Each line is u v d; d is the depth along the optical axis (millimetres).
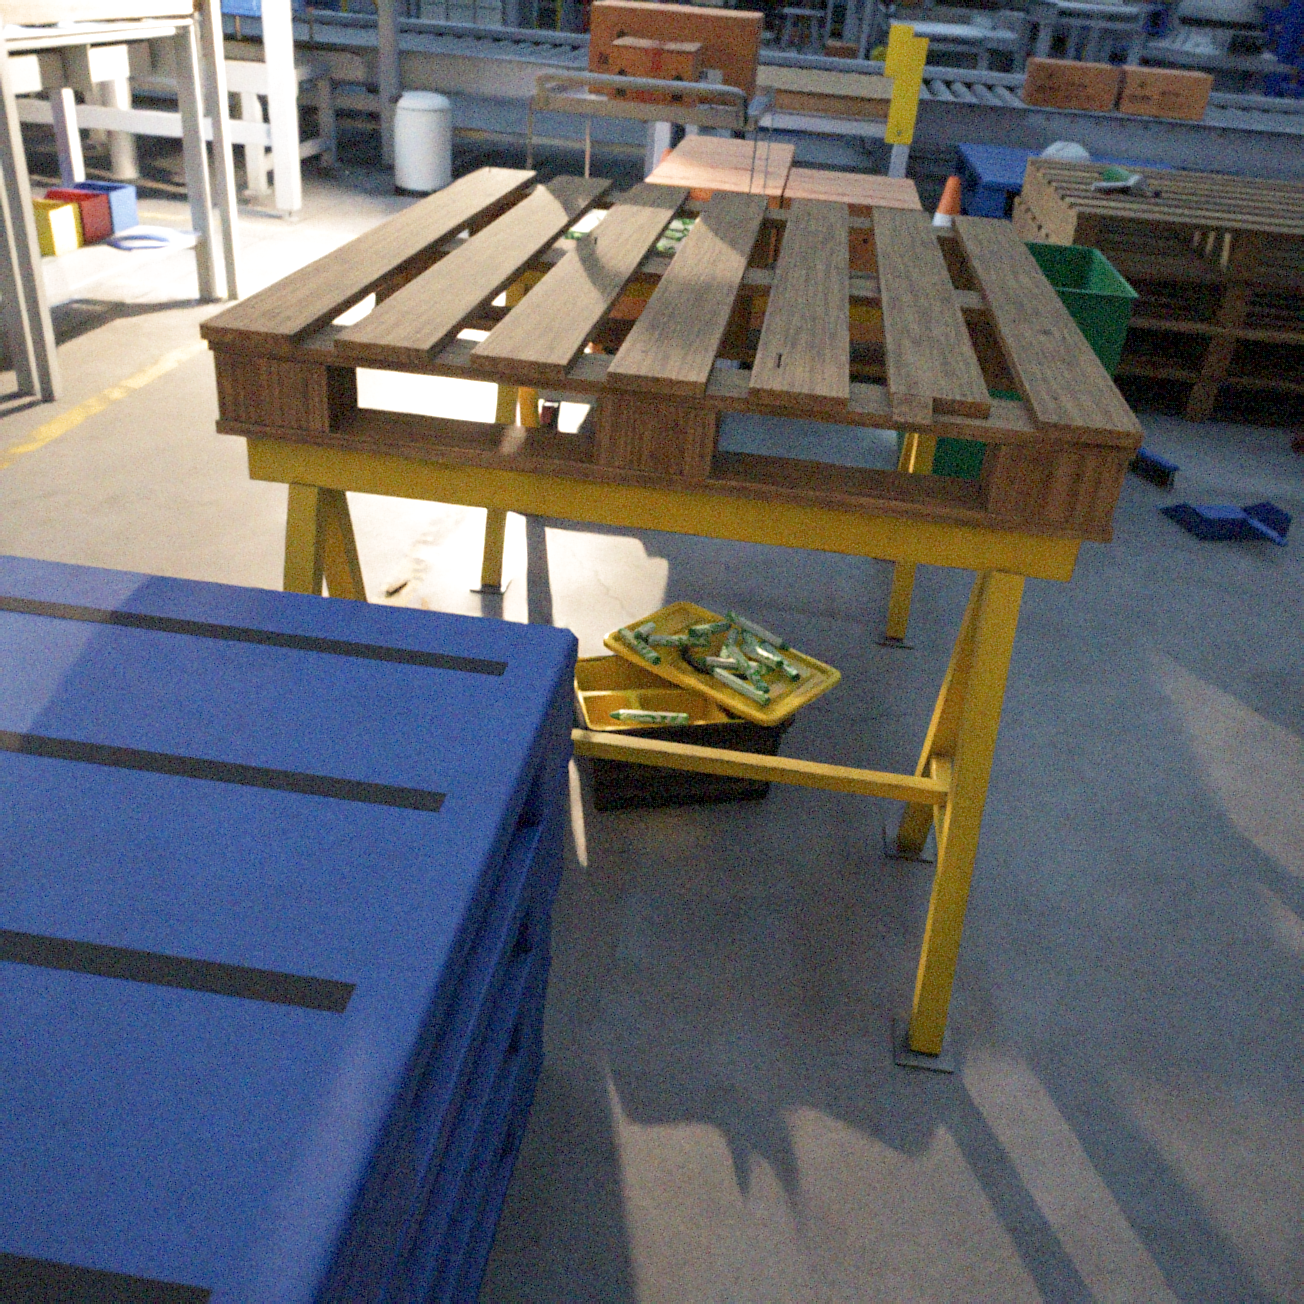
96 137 6437
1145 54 8523
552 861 1214
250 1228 606
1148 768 2085
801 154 8464
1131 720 2218
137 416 3172
